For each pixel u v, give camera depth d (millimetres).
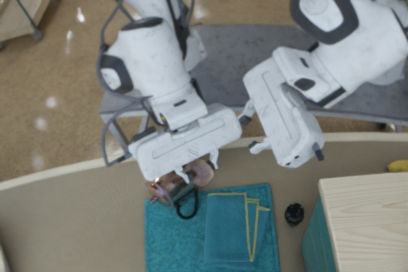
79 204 790
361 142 810
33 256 764
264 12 1580
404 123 842
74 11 1673
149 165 573
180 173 621
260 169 796
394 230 445
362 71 408
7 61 1597
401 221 448
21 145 1426
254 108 557
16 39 1645
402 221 448
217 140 604
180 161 597
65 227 778
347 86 434
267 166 798
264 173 794
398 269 434
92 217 781
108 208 785
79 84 1496
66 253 763
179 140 572
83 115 1443
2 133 1455
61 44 1594
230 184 789
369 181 461
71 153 1395
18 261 763
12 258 765
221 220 757
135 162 810
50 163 1389
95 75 1504
